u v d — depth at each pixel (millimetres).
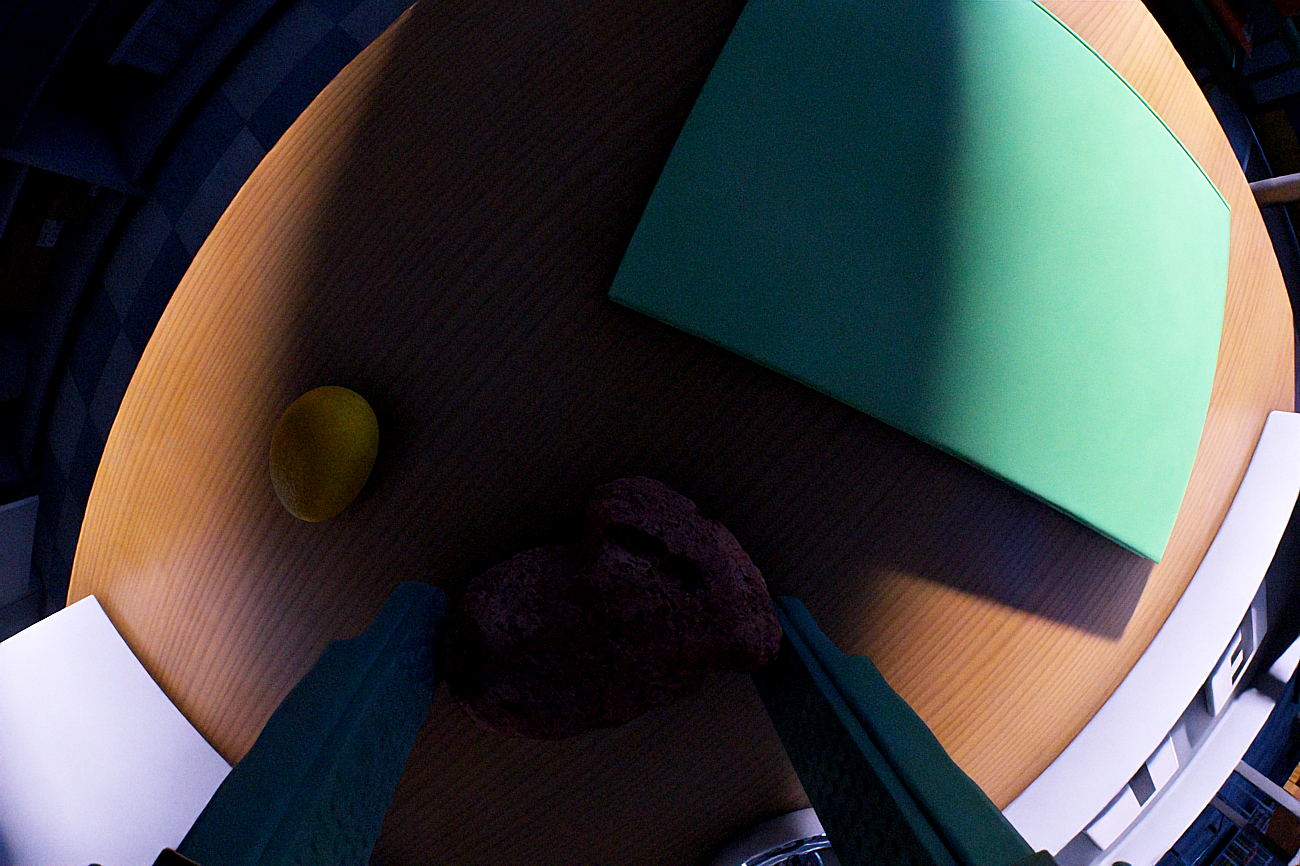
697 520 110
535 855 145
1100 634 154
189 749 117
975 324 125
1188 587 156
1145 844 164
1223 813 478
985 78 118
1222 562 144
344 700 67
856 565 140
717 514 135
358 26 781
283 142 115
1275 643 170
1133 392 132
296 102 789
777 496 136
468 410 128
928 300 123
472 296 125
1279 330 153
